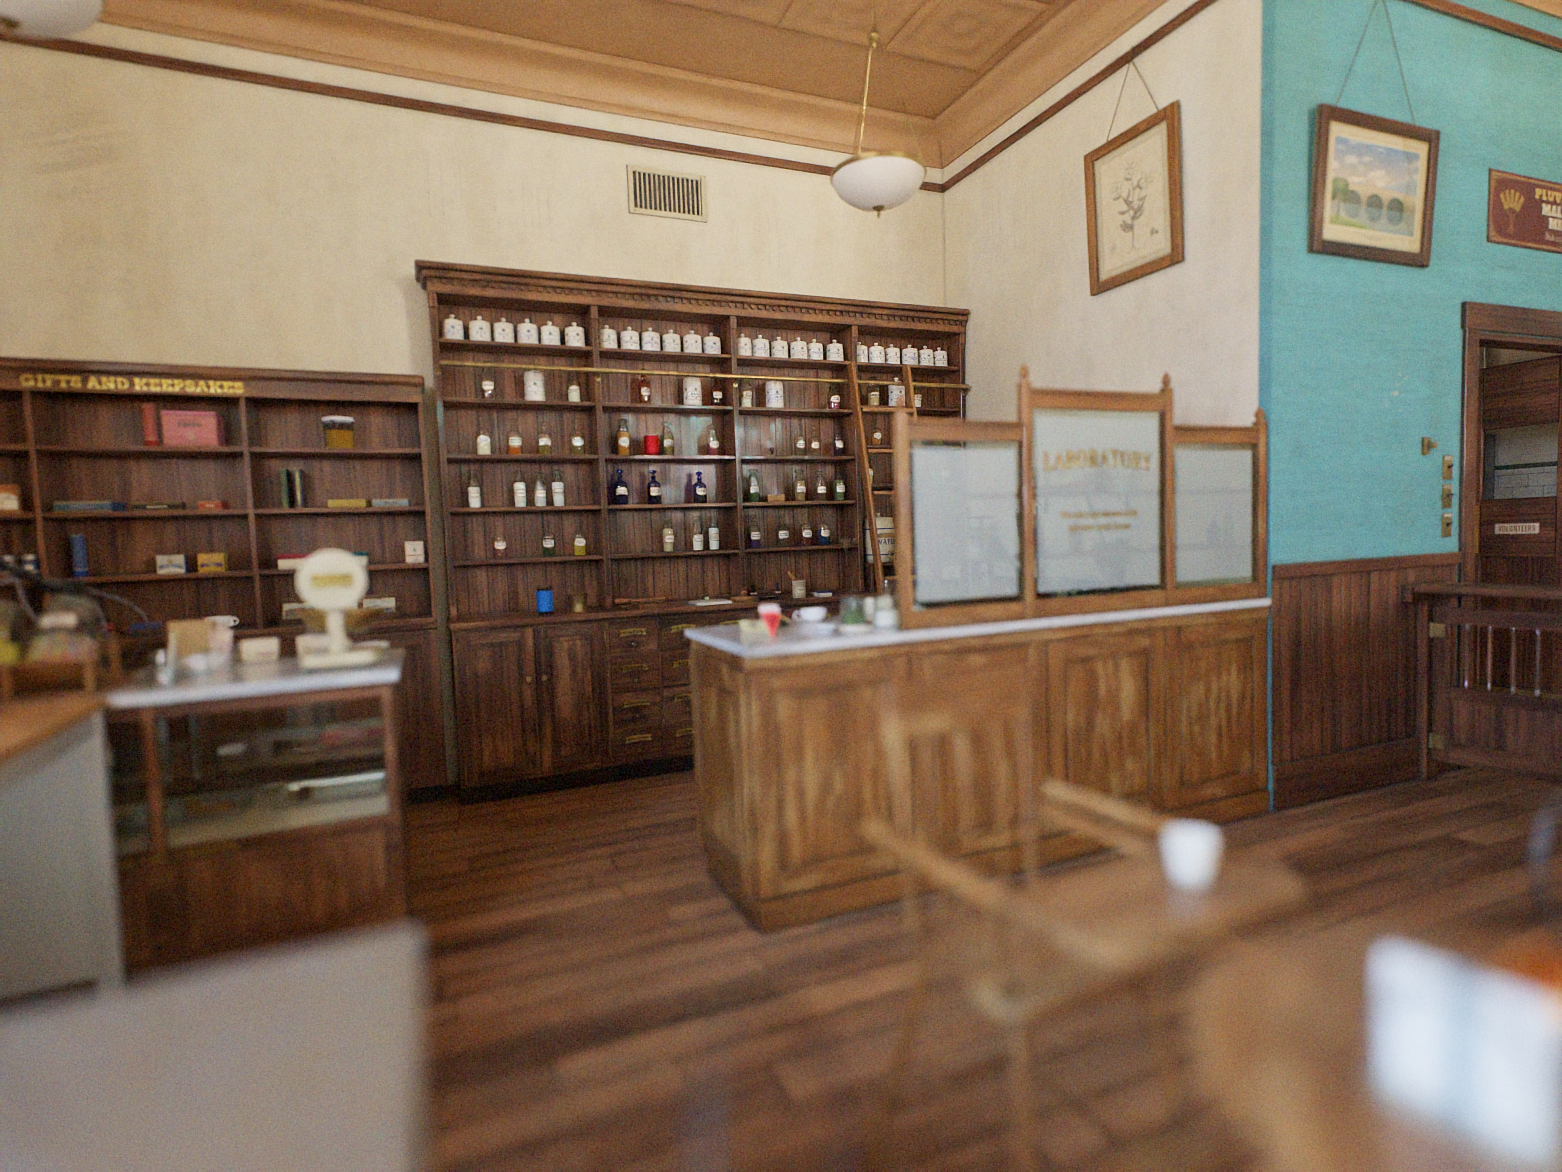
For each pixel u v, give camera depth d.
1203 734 3.351
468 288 4.080
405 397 3.956
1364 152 3.524
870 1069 1.936
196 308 3.851
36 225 3.618
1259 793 3.485
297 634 3.778
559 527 4.507
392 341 4.176
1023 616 2.968
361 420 4.110
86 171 3.676
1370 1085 0.745
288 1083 0.718
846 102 4.909
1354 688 3.707
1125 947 0.985
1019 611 2.960
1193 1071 1.894
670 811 3.808
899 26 4.176
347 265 4.084
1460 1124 0.696
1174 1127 1.294
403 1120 0.665
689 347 4.617
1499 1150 0.668
